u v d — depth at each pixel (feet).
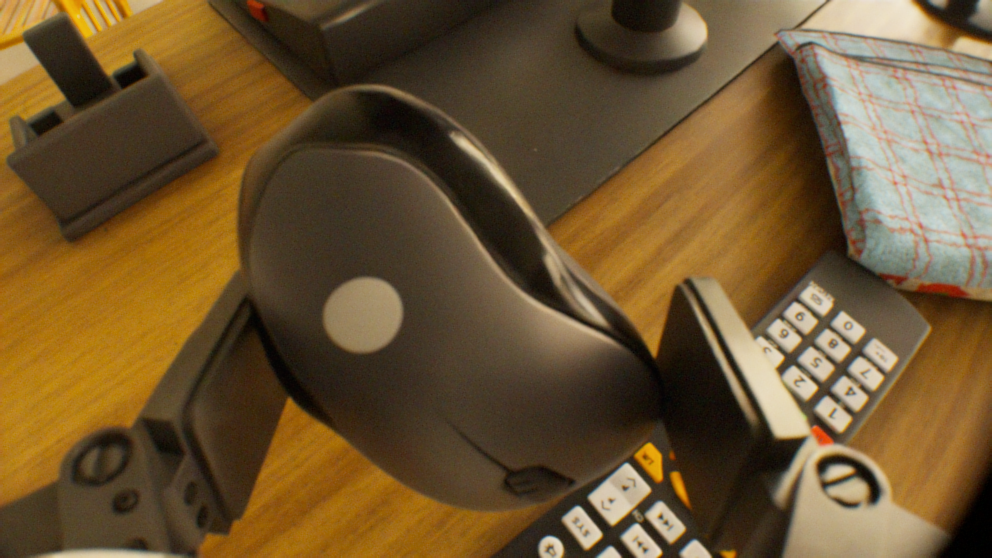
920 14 1.153
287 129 0.291
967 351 0.645
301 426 0.677
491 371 0.253
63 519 0.190
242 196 0.295
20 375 0.745
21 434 0.685
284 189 0.267
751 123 0.954
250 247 0.279
